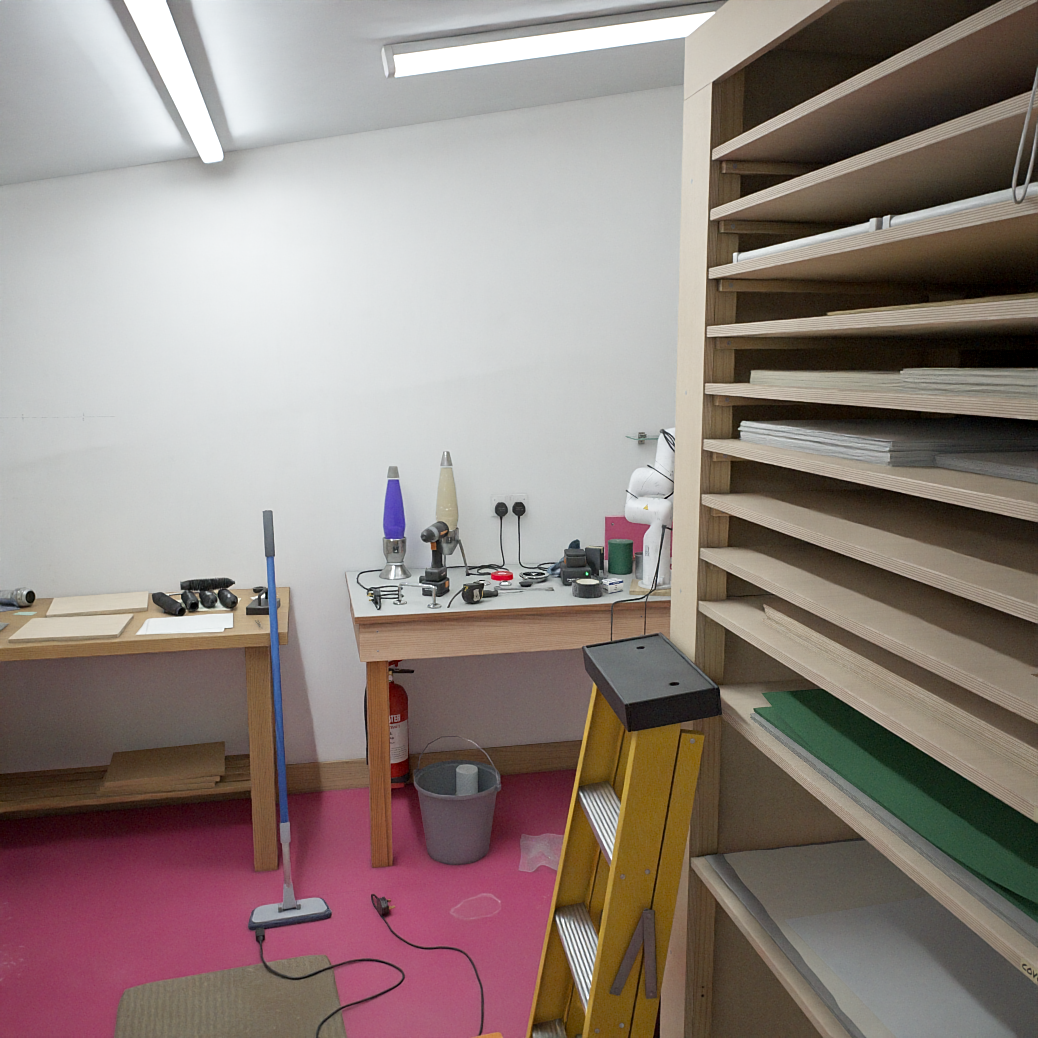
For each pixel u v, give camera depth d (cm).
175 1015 255.7
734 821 202.8
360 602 331.7
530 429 387.8
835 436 142.9
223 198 351.1
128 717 372.2
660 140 381.0
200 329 356.3
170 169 346.0
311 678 384.7
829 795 137.7
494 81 319.6
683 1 270.2
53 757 368.7
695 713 165.3
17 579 356.3
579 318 385.1
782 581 152.4
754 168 169.2
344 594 382.3
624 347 390.7
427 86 309.9
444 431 380.7
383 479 378.6
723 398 174.5
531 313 380.8
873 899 170.2
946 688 123.8
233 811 373.4
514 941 289.7
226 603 340.8
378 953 283.8
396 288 368.6
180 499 364.0
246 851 343.0
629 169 380.2
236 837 353.0
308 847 345.8
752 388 156.6
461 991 266.7
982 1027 137.4
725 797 201.5
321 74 275.0
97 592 362.8
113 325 350.0
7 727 363.5
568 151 374.2
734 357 175.9
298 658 382.4
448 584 346.0
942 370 117.5
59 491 354.7
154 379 355.6
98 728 370.5
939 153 115.7
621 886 168.0
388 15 236.3
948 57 111.7
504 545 392.9
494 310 377.6
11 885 320.8
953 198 147.7
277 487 370.7
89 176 341.0
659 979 170.9
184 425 360.2
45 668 363.1
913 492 116.0
